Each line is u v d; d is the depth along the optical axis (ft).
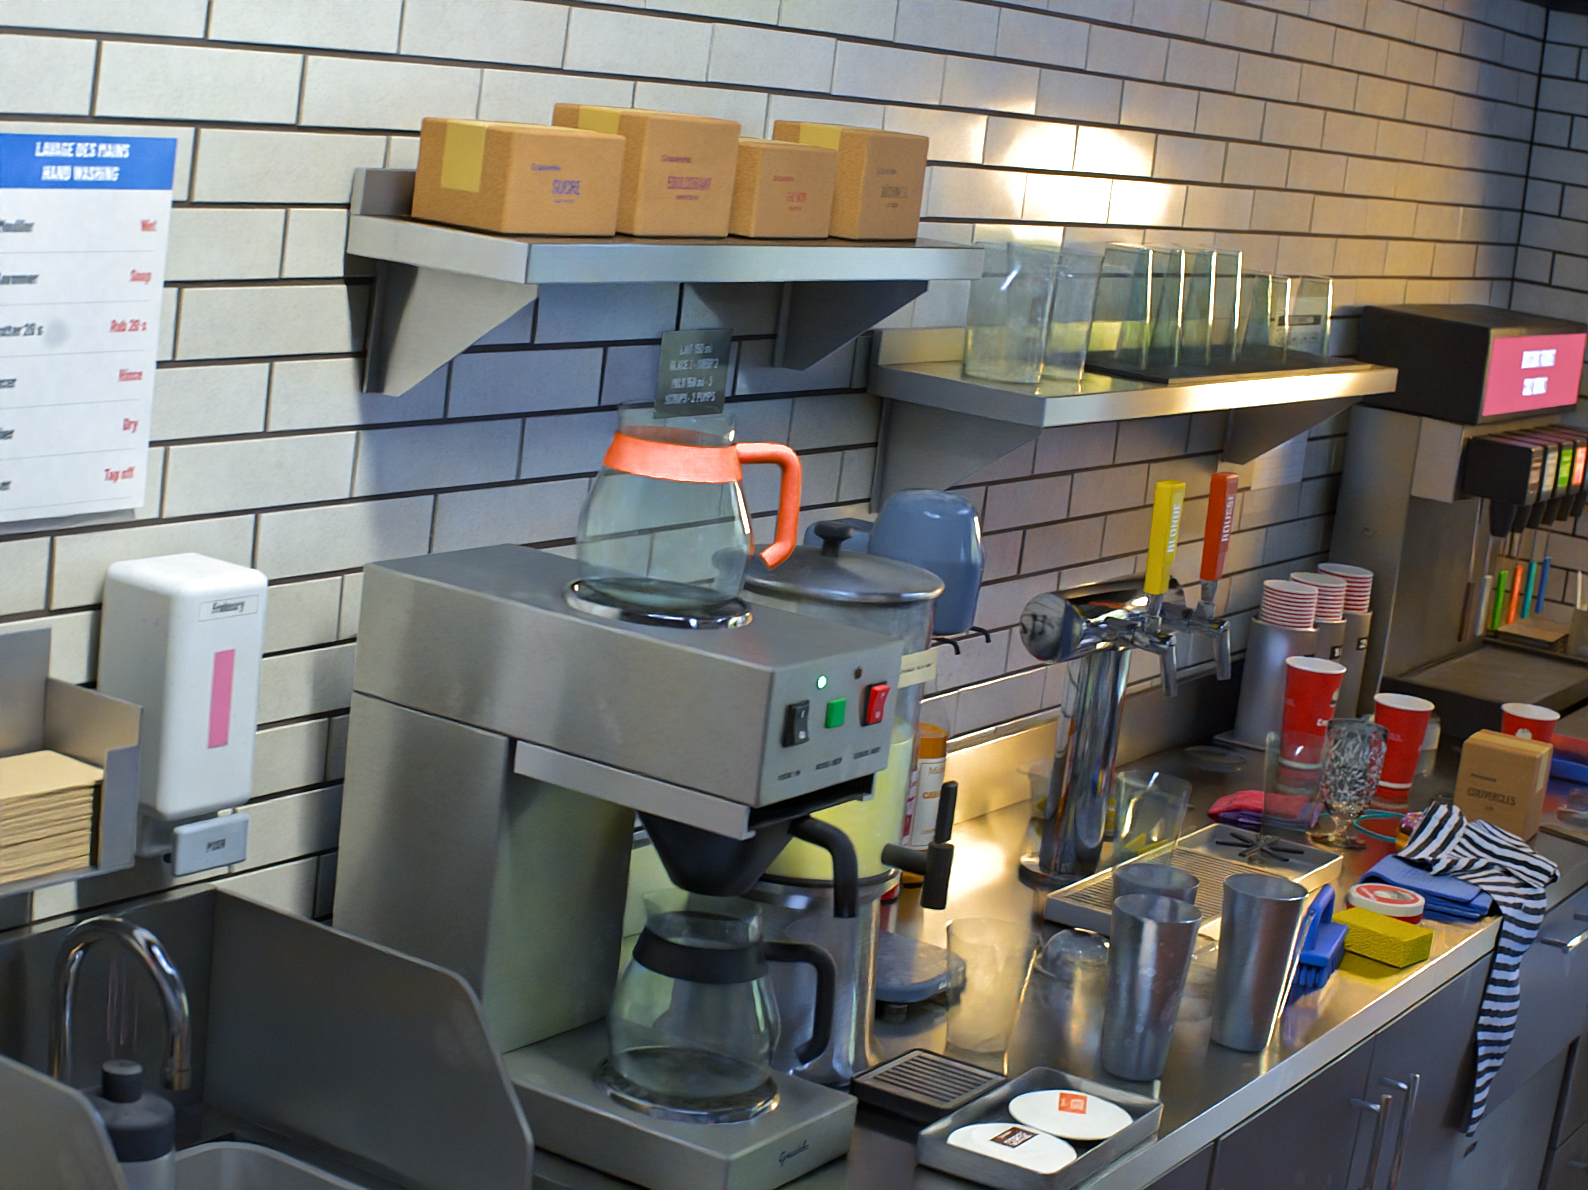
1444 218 16.007
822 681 7.539
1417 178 15.492
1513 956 11.669
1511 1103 12.503
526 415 8.930
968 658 11.867
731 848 7.674
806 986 8.622
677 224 8.460
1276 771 13.549
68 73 6.944
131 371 7.321
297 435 8.011
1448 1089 11.300
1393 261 15.403
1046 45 11.404
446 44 8.210
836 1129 8.036
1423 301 15.948
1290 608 13.873
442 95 8.238
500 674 7.797
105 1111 6.815
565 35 8.704
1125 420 12.759
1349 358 15.077
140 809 7.370
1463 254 16.430
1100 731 11.123
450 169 7.872
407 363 8.145
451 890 7.958
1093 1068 9.112
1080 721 11.125
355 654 8.414
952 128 10.875
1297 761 13.448
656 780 7.558
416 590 7.930
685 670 7.472
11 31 6.759
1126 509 12.966
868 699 7.773
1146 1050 9.011
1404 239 15.516
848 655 7.650
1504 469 14.613
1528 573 15.824
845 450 10.666
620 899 8.456
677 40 9.200
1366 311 14.804
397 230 7.882
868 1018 8.826
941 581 8.706
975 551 9.380
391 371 8.179
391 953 7.594
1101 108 11.947
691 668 7.461
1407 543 14.927
